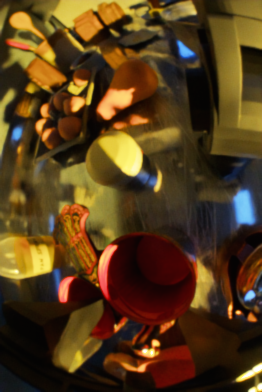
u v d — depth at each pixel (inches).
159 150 6.94
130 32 10.52
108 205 7.86
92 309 2.95
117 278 4.38
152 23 9.24
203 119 2.09
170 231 4.28
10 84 10.47
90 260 4.00
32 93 12.41
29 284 9.83
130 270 5.25
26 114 11.98
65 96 9.20
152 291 4.72
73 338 2.00
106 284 3.82
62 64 12.35
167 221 6.30
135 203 7.15
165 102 7.12
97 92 10.09
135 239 5.18
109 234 7.59
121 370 4.84
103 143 5.46
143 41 8.56
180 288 4.23
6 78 9.66
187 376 3.14
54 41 8.73
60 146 8.82
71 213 4.61
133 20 11.36
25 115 11.87
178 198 6.22
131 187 6.46
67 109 8.07
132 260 5.64
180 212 6.09
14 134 10.80
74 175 9.52
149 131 7.34
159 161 6.86
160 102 7.26
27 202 11.82
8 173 10.23
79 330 2.27
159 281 5.38
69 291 4.90
